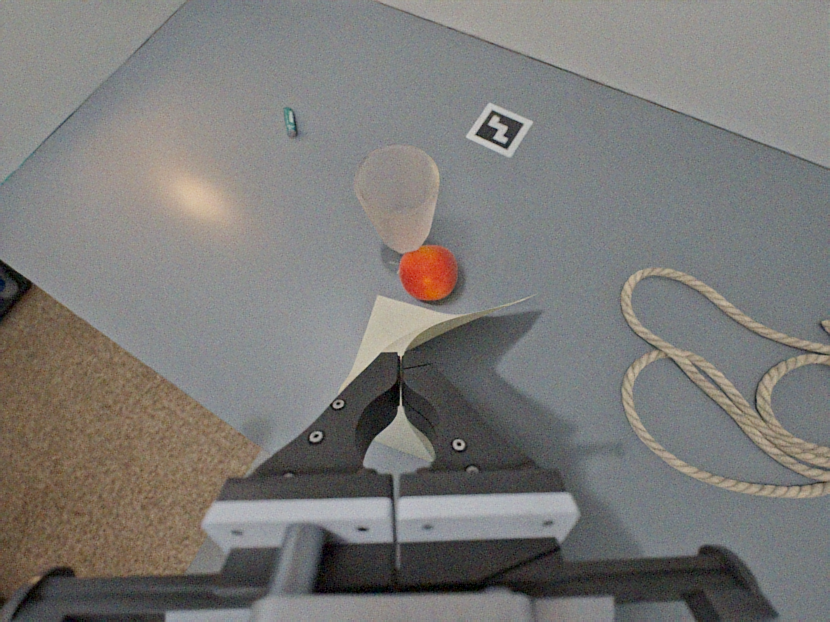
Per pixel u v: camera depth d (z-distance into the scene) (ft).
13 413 3.522
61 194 1.455
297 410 1.147
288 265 1.302
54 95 1.501
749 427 1.031
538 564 0.218
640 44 1.273
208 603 0.210
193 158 1.473
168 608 0.208
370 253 1.299
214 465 3.277
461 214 1.327
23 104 1.429
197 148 1.487
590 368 1.137
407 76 1.543
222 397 1.172
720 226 1.258
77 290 1.319
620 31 1.270
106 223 1.400
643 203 1.301
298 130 1.486
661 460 1.047
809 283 1.180
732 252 1.227
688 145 1.364
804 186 1.287
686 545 0.981
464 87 1.508
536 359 1.154
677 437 1.063
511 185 1.353
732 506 1.003
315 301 1.255
